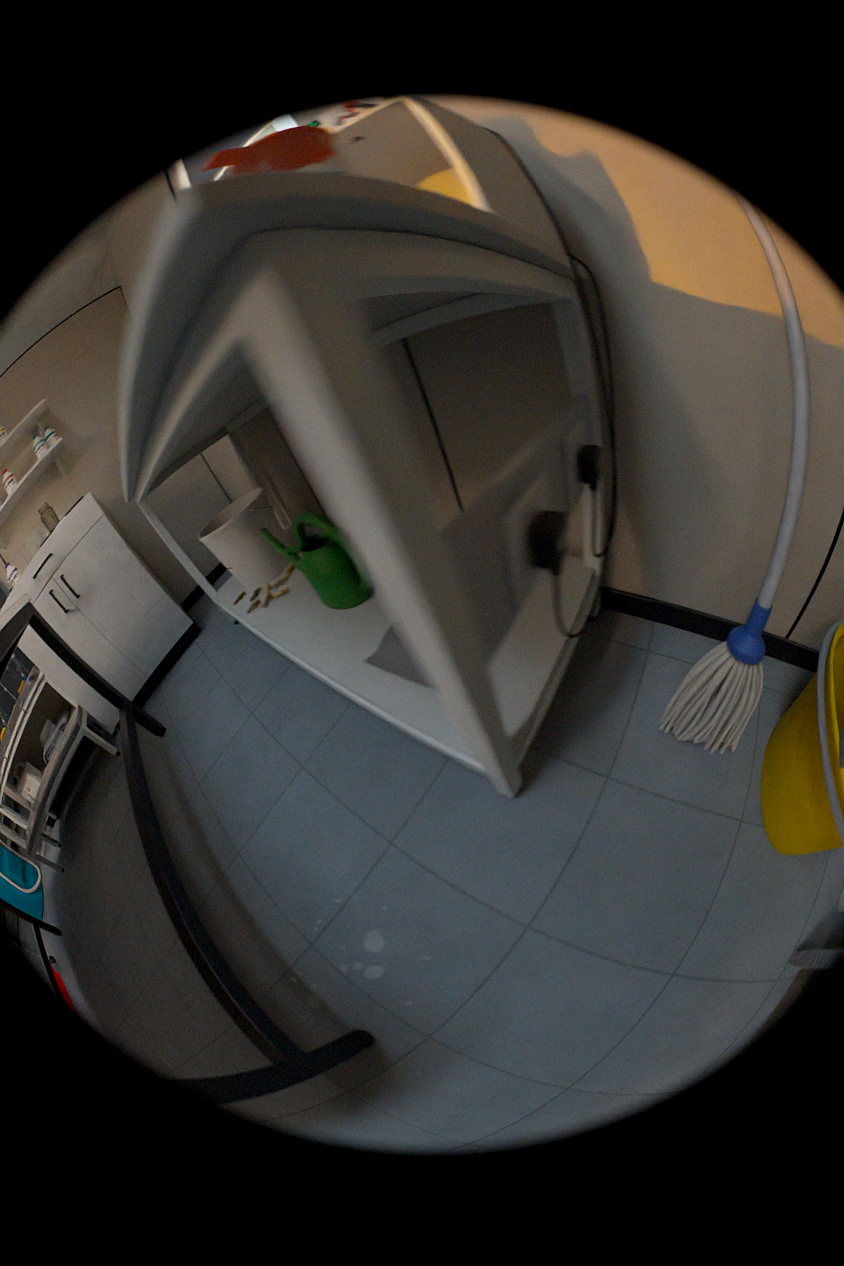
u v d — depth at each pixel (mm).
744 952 141
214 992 184
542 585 622
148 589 1047
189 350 101
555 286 212
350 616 744
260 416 899
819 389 114
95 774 929
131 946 331
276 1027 168
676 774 442
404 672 562
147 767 855
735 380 228
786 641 420
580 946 309
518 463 226
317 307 75
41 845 636
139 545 1259
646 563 584
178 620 1196
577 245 203
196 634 1333
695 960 193
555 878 410
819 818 149
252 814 644
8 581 581
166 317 61
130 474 364
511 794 484
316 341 81
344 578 701
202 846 601
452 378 518
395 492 135
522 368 435
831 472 179
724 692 362
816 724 215
